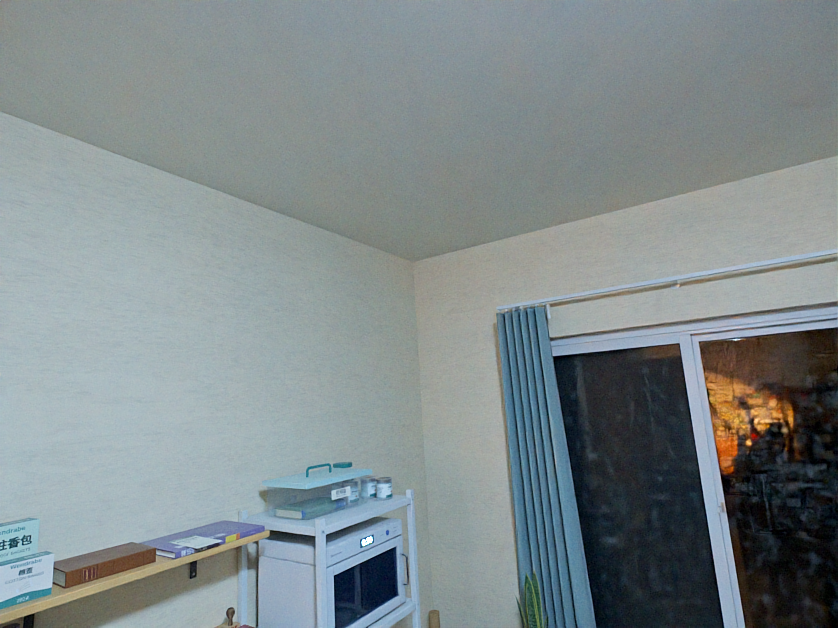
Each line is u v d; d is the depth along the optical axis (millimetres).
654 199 2143
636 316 2148
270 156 1581
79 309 1356
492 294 2552
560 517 2163
